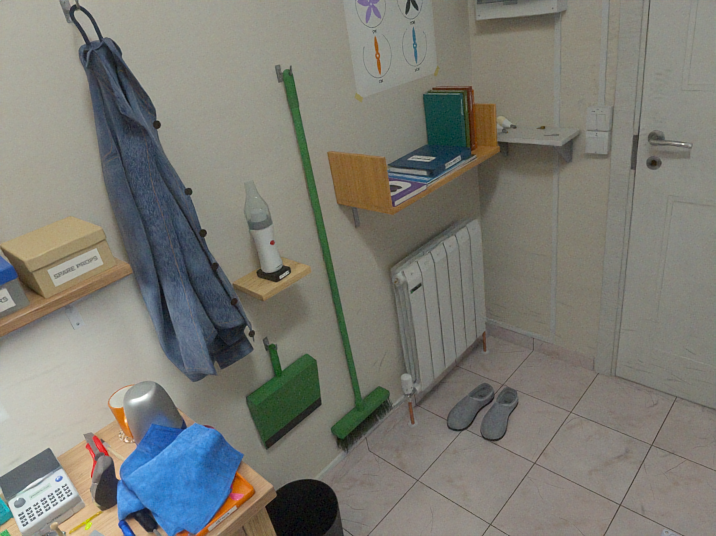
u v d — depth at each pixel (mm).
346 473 1976
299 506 1677
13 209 994
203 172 1274
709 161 1585
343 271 1727
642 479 1750
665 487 1710
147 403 1020
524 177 2056
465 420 2065
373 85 1629
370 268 1825
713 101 1506
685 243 1747
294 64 1395
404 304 1919
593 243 1982
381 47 1616
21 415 1090
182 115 1201
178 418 1085
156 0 1098
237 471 1032
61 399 1145
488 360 2417
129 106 968
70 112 1028
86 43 945
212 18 1198
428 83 1825
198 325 1145
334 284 1641
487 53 1922
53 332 1101
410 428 2125
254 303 1484
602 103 1714
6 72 935
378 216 1792
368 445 2047
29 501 990
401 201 1502
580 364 2275
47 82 987
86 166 1074
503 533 1664
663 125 1628
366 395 1981
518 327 2441
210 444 997
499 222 2240
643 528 1601
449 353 2148
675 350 1949
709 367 1882
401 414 2172
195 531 907
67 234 931
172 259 1089
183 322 1153
